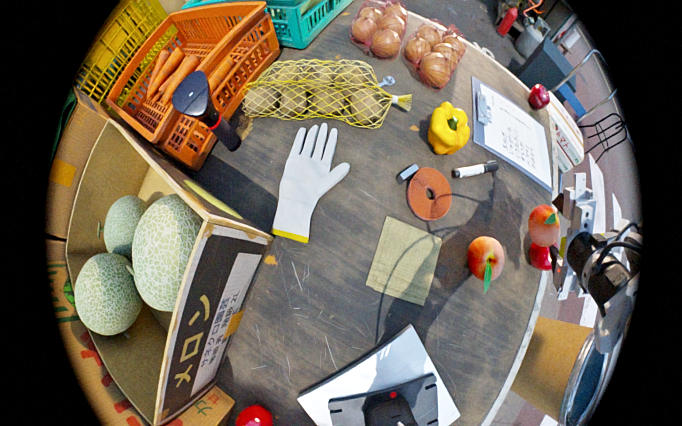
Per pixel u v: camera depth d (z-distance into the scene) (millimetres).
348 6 452
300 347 316
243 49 408
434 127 299
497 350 305
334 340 318
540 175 357
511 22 1094
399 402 264
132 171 315
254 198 356
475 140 369
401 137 372
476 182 358
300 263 338
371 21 365
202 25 351
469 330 315
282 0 278
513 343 305
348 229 346
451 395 294
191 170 369
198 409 218
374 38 367
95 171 208
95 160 200
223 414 245
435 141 331
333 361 312
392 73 399
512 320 313
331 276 335
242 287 283
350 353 314
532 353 524
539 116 394
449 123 303
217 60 269
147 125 388
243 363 310
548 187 353
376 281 330
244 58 319
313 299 329
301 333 320
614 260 82
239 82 392
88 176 192
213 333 231
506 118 380
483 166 344
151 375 191
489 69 414
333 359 313
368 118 339
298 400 286
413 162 364
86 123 159
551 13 852
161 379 131
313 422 292
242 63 322
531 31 979
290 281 334
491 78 408
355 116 348
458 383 298
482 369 300
